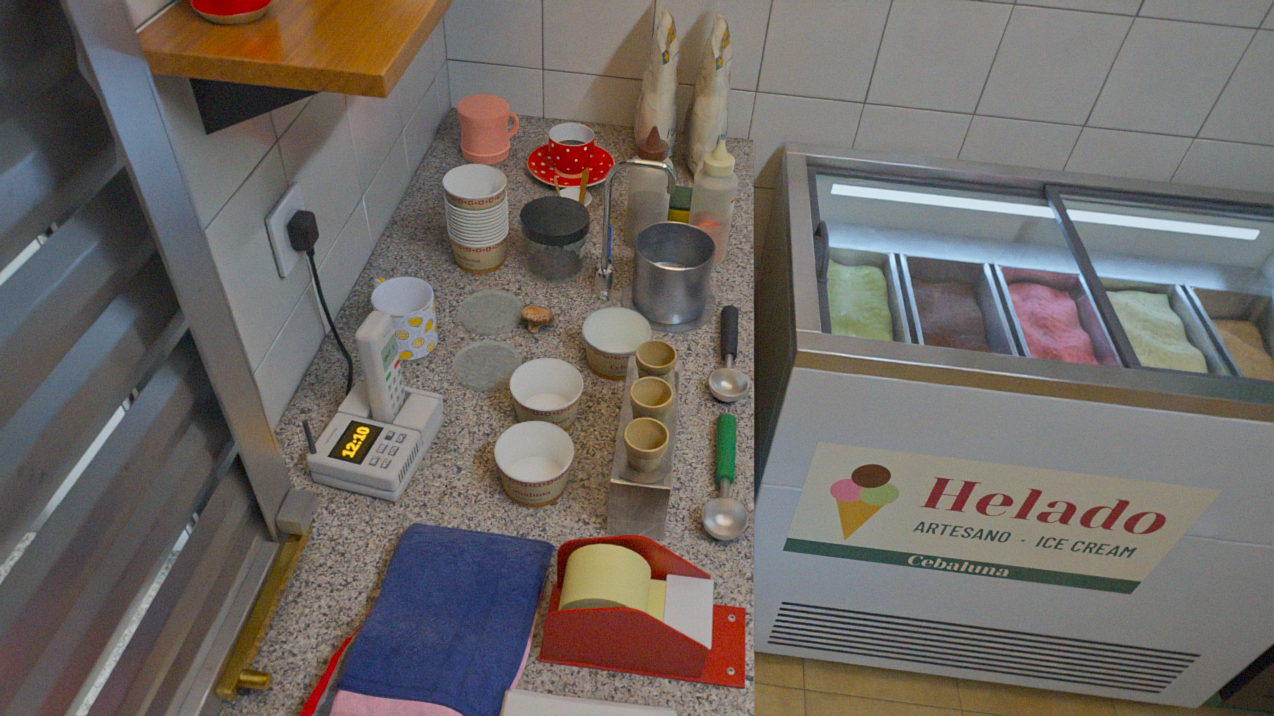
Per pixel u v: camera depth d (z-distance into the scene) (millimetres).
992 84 1540
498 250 1288
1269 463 1256
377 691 777
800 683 1830
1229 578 1452
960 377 1205
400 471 973
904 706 1807
